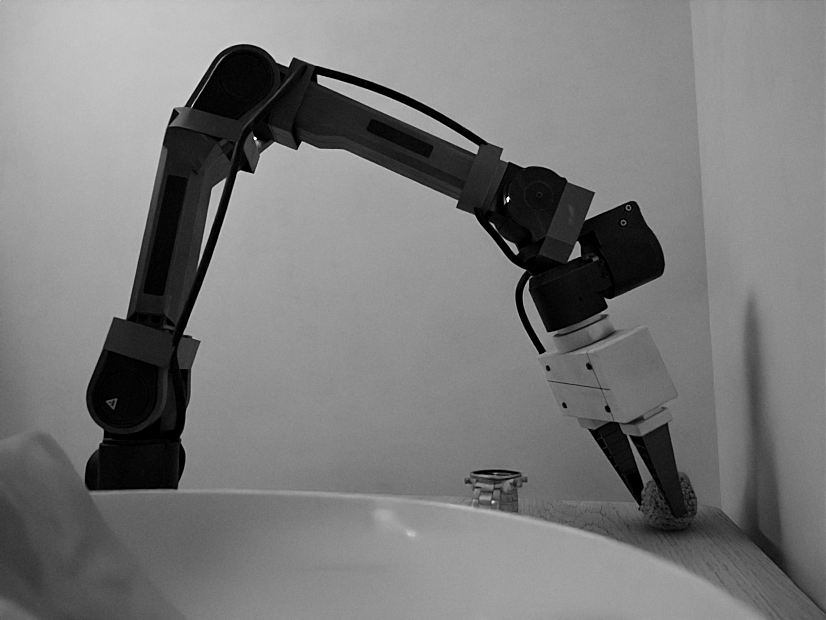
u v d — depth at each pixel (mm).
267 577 279
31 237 1104
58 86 1125
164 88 1069
